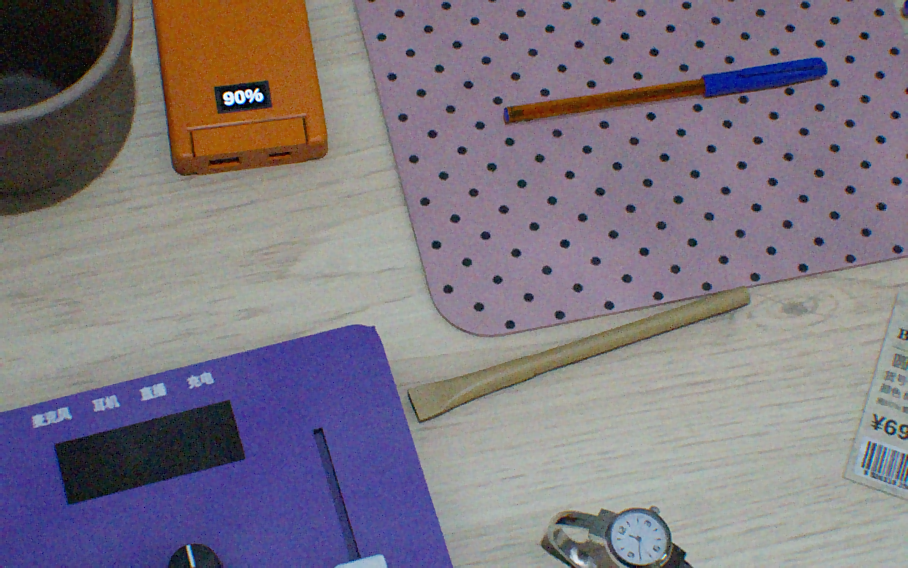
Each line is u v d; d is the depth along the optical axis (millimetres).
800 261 866
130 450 775
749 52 913
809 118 899
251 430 782
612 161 884
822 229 873
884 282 866
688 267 862
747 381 841
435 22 912
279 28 891
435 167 878
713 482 820
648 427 829
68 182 869
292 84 878
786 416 835
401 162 878
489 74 901
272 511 767
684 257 864
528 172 879
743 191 880
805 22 922
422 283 855
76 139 830
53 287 845
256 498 769
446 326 846
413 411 828
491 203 871
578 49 910
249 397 788
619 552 748
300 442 780
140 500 766
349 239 863
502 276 855
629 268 860
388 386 793
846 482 823
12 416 779
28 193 865
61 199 865
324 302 848
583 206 873
